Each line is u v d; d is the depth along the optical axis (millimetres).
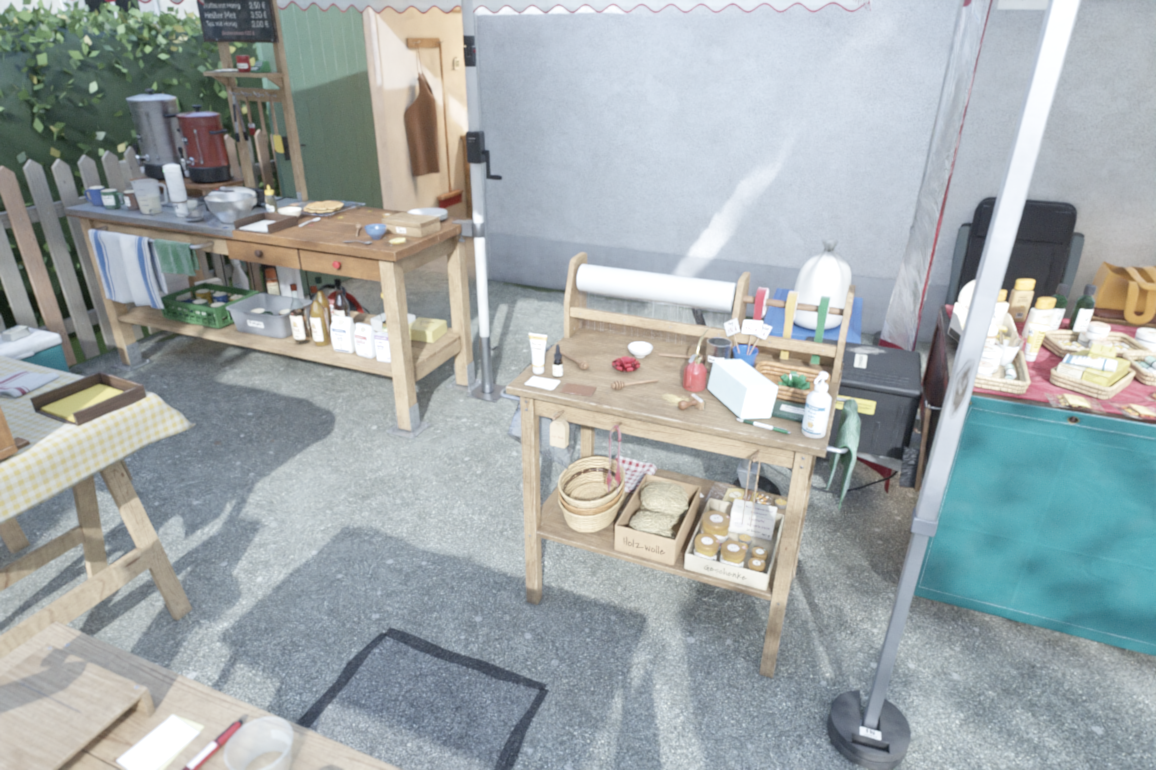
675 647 2189
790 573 1913
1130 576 1981
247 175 3850
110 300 3817
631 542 2101
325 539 2645
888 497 2911
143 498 2869
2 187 3430
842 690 2049
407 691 2035
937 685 2068
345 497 2885
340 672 2095
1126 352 2151
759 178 4404
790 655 2164
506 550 2595
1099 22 3497
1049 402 1933
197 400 3635
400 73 5621
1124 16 3452
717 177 4499
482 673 2094
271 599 2363
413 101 5834
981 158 3914
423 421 3455
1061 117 3705
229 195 3413
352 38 4952
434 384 3820
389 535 2668
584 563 2534
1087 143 3707
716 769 1826
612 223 4894
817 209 4347
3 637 1860
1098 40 3525
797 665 2130
